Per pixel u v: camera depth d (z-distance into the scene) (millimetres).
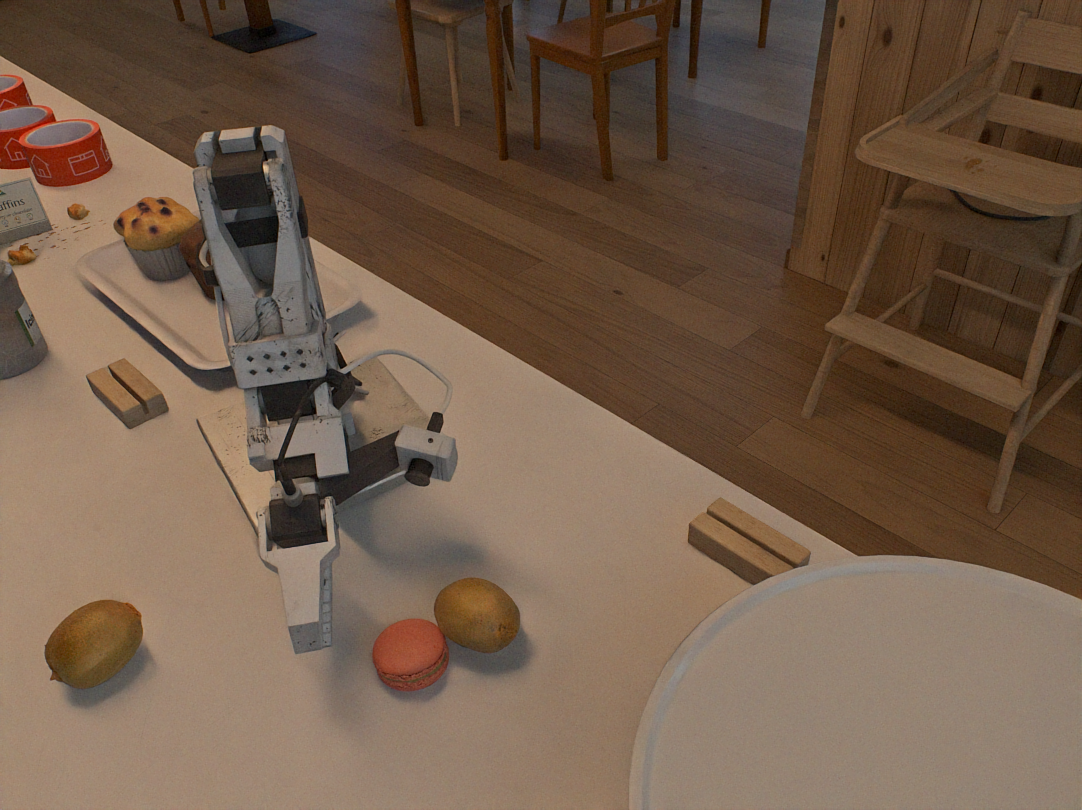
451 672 564
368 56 4719
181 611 611
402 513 673
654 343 2623
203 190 525
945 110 1969
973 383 1928
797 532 642
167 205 931
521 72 4435
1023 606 481
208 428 740
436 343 843
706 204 3279
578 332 2683
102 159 1162
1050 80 2106
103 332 881
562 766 513
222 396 794
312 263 604
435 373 610
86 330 885
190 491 702
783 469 2193
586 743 523
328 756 524
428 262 3041
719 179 3431
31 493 708
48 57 4918
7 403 799
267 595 618
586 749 520
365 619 599
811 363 2517
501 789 504
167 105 4285
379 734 533
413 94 3872
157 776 519
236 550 652
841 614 482
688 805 405
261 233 572
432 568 631
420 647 549
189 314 893
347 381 597
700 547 630
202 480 711
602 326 2702
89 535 670
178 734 539
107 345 863
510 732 531
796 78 4210
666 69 3398
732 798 407
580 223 3208
